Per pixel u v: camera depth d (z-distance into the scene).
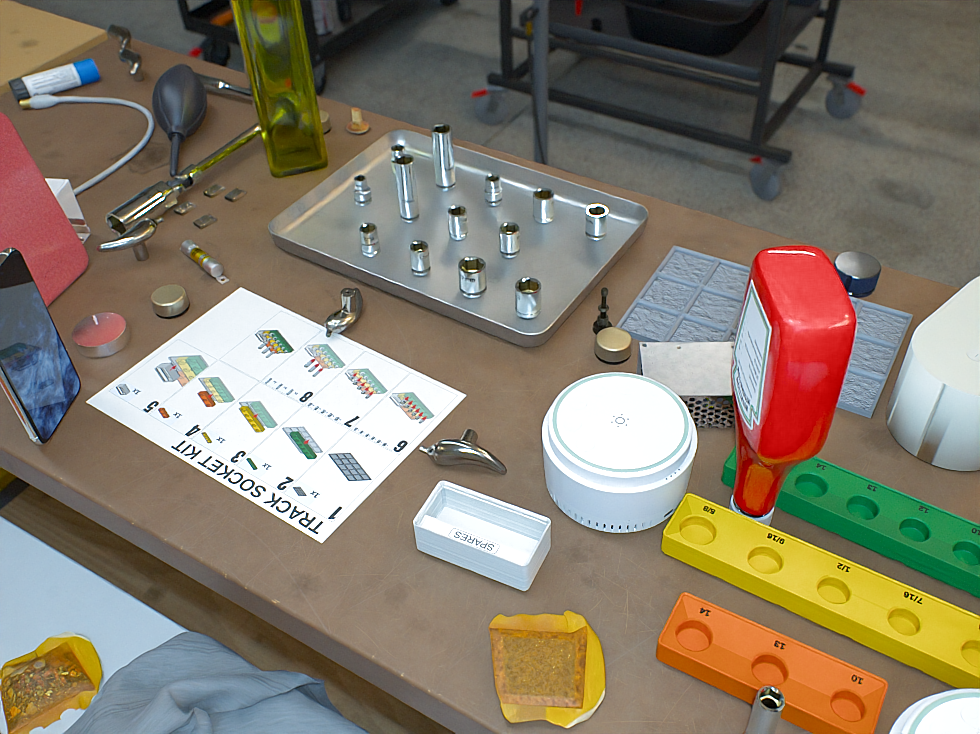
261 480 0.723
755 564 0.644
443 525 0.657
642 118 2.539
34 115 1.121
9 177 0.826
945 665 0.581
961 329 0.704
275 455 0.740
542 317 0.840
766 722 0.525
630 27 2.500
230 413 0.774
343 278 0.892
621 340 0.796
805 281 0.540
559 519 0.689
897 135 2.702
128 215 0.931
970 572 0.622
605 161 2.664
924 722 0.512
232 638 1.177
